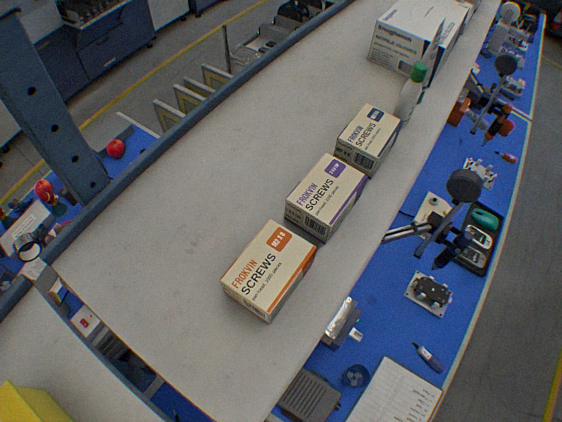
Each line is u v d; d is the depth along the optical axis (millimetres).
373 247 395
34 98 265
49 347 324
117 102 2782
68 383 307
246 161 457
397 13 528
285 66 566
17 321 336
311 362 954
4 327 331
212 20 3484
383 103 523
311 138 480
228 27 3396
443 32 504
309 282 373
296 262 336
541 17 2256
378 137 423
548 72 3303
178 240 396
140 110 2721
